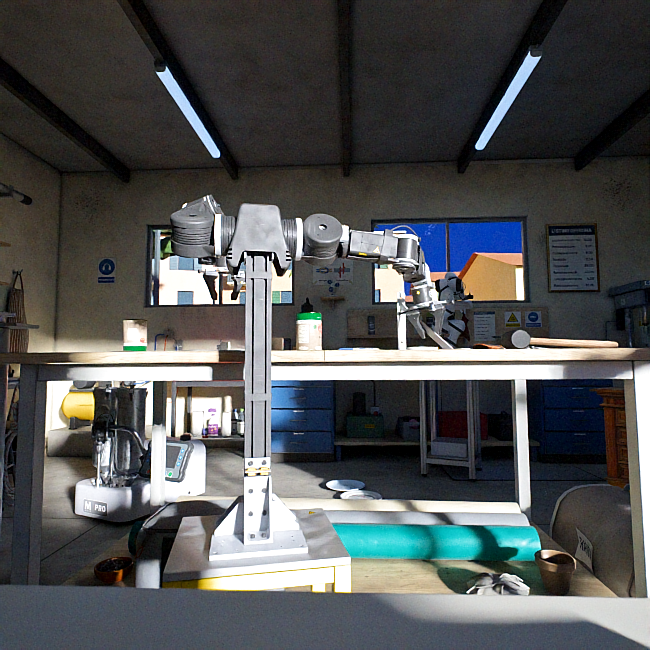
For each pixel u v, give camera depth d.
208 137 3.811
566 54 3.098
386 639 0.181
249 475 1.015
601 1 2.642
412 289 1.357
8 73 3.165
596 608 0.202
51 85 3.410
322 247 1.090
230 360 1.207
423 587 1.412
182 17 2.745
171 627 0.190
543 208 4.640
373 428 4.143
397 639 0.180
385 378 1.225
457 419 4.055
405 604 0.206
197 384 4.184
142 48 3.014
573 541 1.828
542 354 1.165
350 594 0.216
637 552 1.181
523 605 0.205
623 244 4.569
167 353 1.217
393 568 1.543
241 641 0.180
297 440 3.916
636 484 1.182
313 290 4.701
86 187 4.921
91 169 4.894
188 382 4.190
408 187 4.732
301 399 3.941
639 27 2.850
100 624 0.192
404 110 3.778
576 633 0.184
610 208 4.604
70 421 4.339
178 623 0.192
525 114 3.850
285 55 3.091
